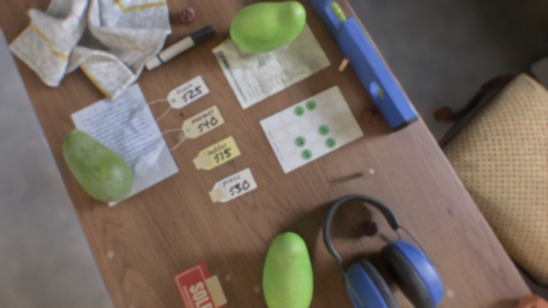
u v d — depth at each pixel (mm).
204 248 453
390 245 411
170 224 459
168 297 441
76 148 413
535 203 711
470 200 464
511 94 798
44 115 488
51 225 1179
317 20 516
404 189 467
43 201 1195
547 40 1309
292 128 483
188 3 522
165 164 474
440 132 1240
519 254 736
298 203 464
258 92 494
